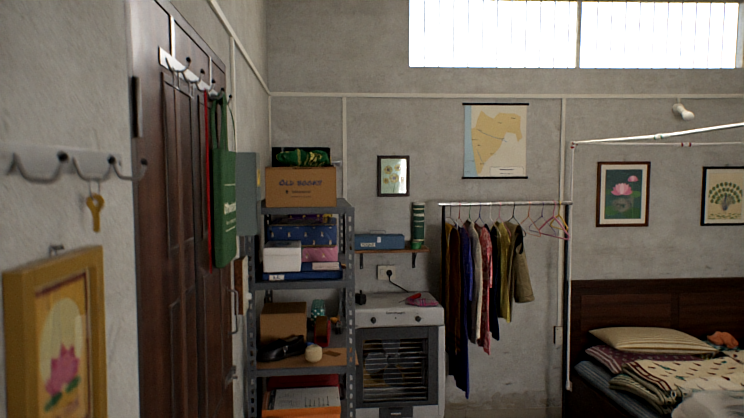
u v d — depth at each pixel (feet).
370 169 11.876
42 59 2.097
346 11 11.587
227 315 6.123
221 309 5.694
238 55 7.242
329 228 8.349
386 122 11.836
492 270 11.170
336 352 7.962
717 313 12.689
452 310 11.474
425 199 12.039
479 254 10.687
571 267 12.471
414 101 11.860
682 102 12.432
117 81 2.859
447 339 11.136
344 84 11.692
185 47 4.345
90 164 2.482
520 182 12.215
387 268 11.953
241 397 7.161
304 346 8.045
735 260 12.827
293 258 7.368
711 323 12.693
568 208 11.500
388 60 11.744
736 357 11.323
